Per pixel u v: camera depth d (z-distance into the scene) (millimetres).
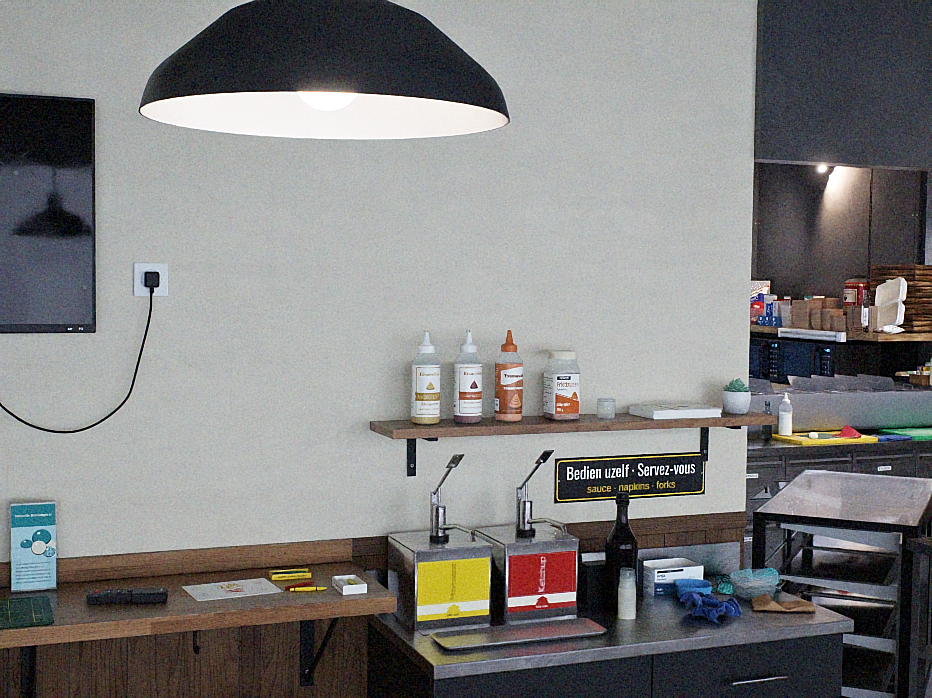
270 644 3279
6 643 2655
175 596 2946
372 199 3316
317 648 3327
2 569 3004
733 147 3720
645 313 3640
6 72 2966
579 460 3579
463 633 3101
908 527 4543
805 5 3751
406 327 3371
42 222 2928
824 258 8993
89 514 3091
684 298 3686
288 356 3255
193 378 3167
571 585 3292
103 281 3073
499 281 3464
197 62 961
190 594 2962
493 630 3131
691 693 3155
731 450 3775
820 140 3797
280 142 3217
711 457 3750
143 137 3090
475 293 3439
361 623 3369
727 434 3767
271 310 3232
